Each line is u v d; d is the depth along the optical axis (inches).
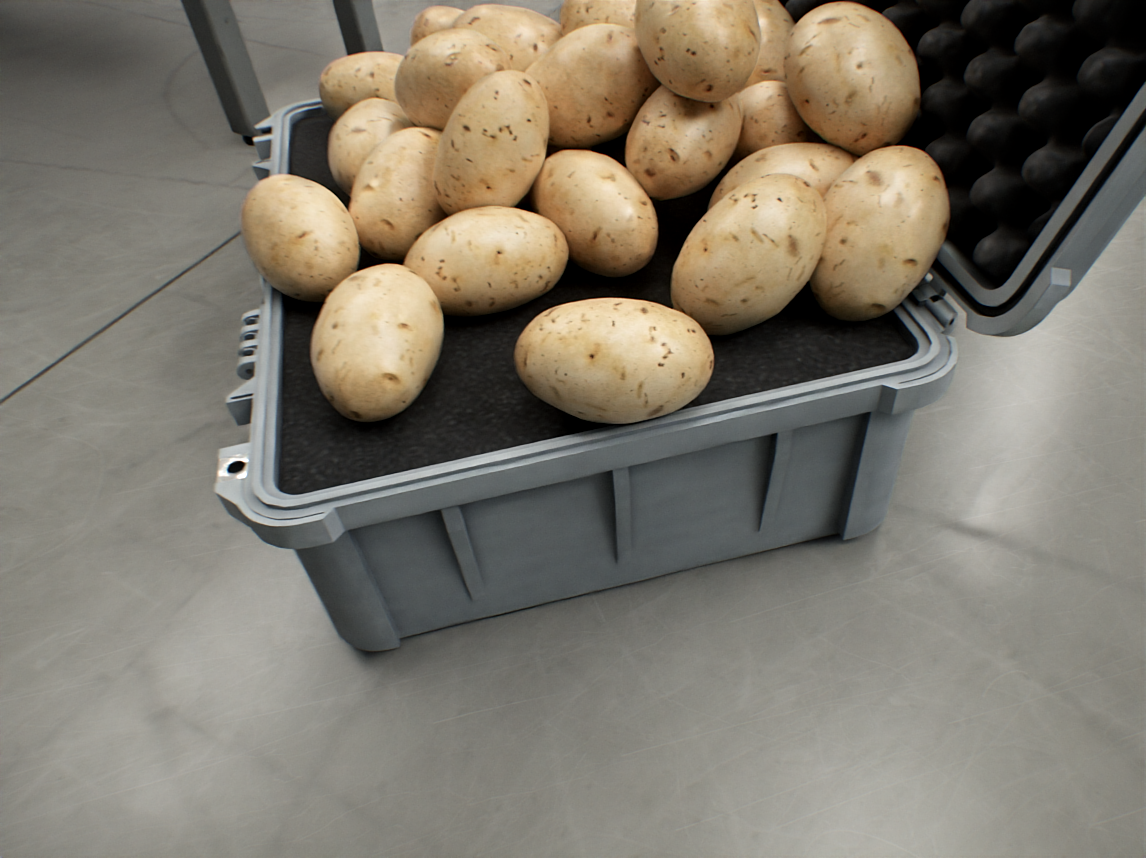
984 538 22.84
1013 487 23.95
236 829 19.19
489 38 22.56
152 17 59.13
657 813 18.61
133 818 19.58
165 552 25.08
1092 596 21.34
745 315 19.09
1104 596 21.31
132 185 41.69
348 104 27.93
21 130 47.57
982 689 19.91
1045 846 17.45
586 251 21.11
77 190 41.84
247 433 28.39
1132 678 19.77
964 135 20.14
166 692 21.81
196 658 22.44
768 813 18.40
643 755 19.54
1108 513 23.04
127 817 19.61
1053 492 23.70
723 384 19.18
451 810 19.06
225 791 19.83
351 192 25.07
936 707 19.71
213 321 33.06
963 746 19.03
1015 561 22.25
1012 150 18.72
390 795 19.42
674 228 23.82
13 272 36.97
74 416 29.81
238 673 22.01
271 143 29.65
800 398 18.27
